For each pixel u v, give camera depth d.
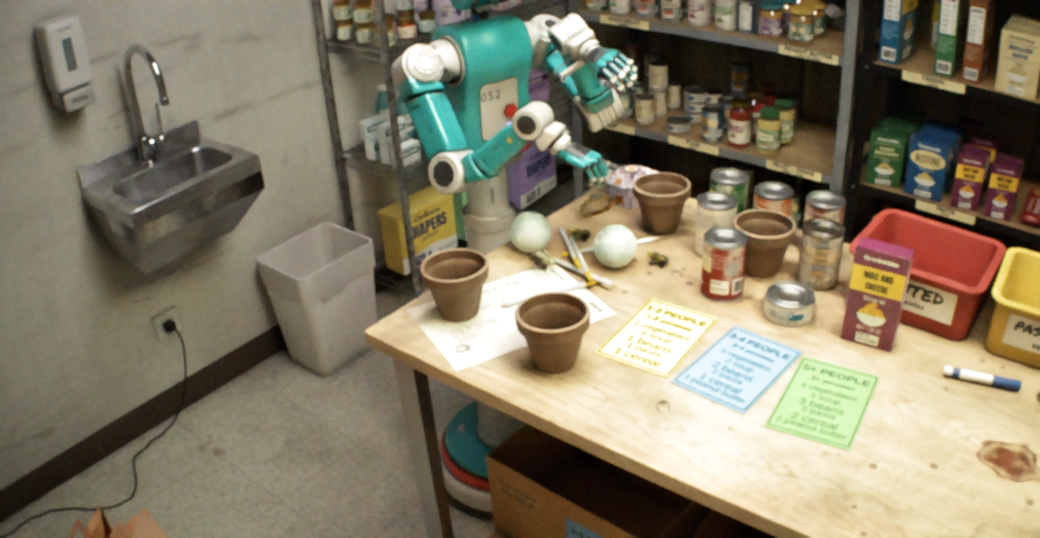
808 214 1.565
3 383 2.082
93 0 1.997
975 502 1.015
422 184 3.220
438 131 1.603
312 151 2.761
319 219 2.872
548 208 3.720
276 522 2.190
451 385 1.360
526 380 1.323
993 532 0.963
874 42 2.368
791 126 2.867
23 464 2.185
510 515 1.821
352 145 2.890
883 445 1.135
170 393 2.568
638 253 1.644
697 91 3.064
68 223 2.138
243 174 2.194
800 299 1.410
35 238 2.066
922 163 2.456
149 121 2.254
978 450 1.100
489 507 2.151
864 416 1.193
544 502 1.707
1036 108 2.116
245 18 2.399
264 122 2.574
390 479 2.330
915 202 2.508
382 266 3.050
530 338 1.282
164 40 2.211
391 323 1.479
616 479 2.010
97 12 2.018
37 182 2.028
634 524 1.879
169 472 2.363
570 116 3.834
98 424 2.378
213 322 2.639
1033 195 2.428
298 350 2.768
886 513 1.023
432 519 1.701
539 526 1.762
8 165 1.944
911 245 1.511
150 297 2.423
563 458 2.025
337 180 2.884
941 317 1.327
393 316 1.497
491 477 1.801
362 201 3.005
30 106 1.948
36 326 2.133
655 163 3.716
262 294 2.768
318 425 2.542
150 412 2.523
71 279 2.191
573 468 2.052
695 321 1.432
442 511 1.680
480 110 1.714
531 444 1.894
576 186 3.396
